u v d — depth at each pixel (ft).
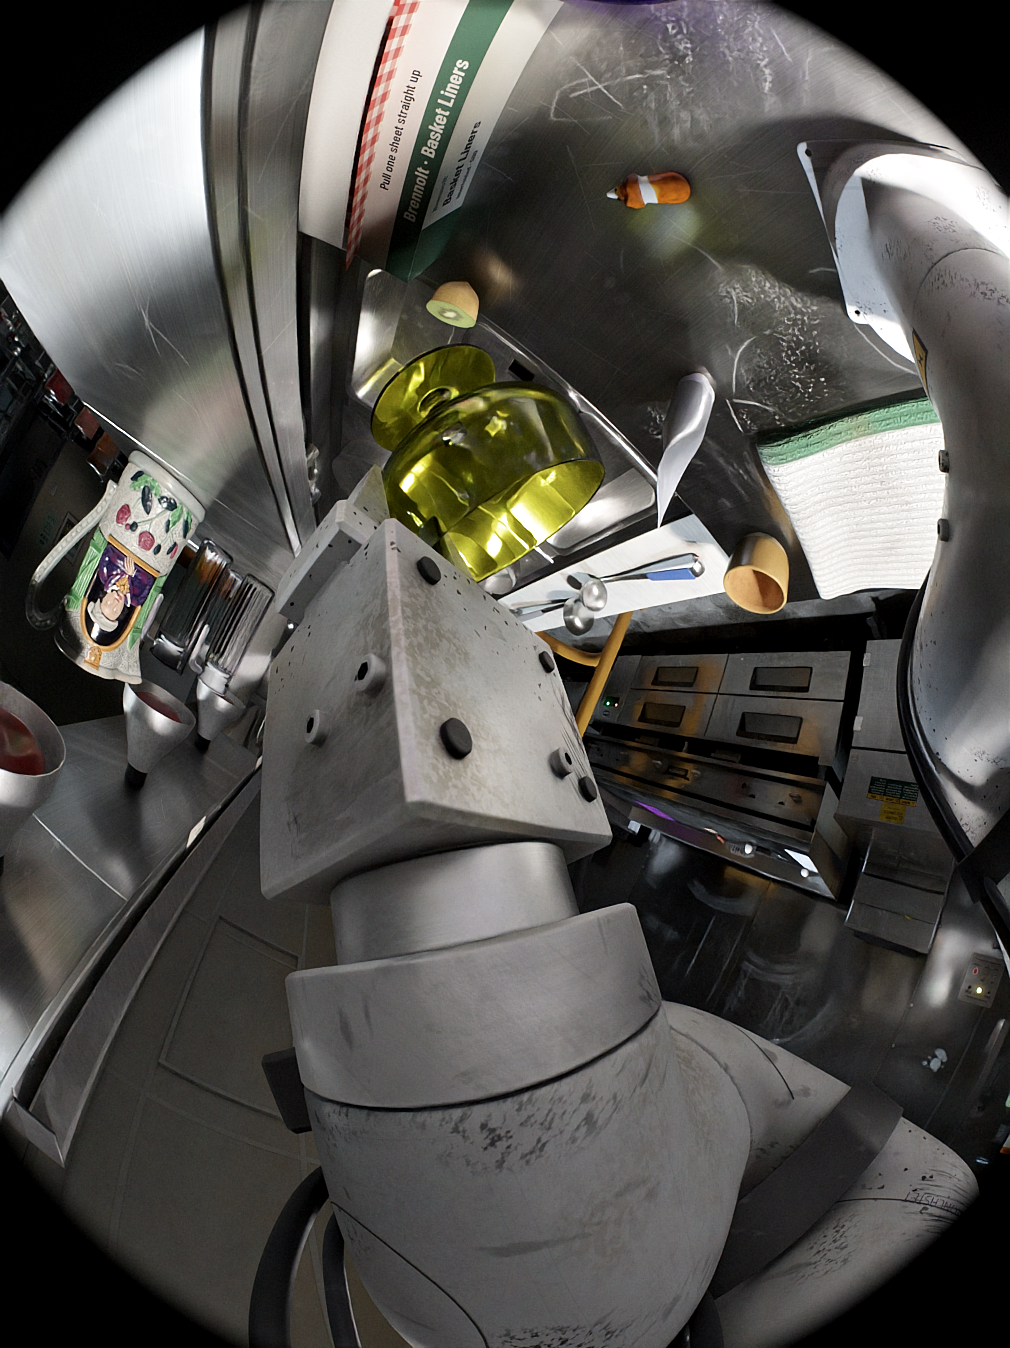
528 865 0.231
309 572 0.317
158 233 0.168
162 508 1.178
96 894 0.836
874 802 3.418
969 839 0.264
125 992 0.577
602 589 2.661
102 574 1.033
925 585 0.356
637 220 0.625
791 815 4.647
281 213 0.242
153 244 0.182
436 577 0.280
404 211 0.651
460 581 0.327
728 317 0.743
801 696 5.281
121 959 0.615
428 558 0.284
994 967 1.924
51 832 0.816
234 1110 2.522
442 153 0.478
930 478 0.632
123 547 1.081
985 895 0.207
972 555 0.172
